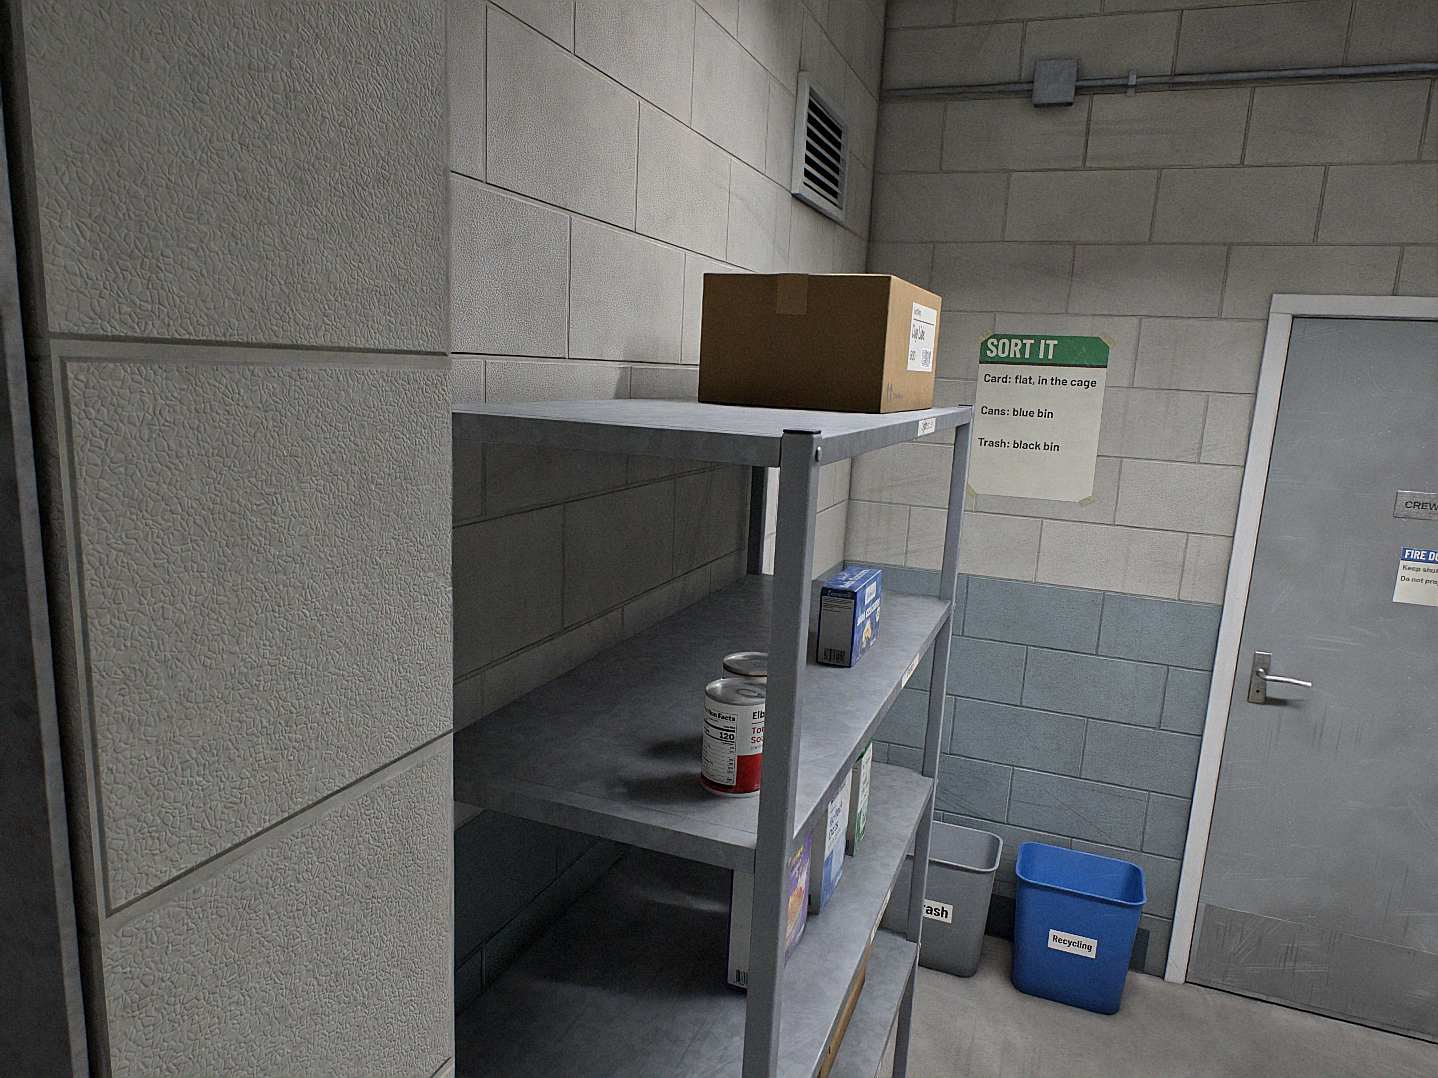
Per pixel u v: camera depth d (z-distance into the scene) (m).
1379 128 2.426
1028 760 3.012
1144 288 2.677
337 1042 0.459
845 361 1.416
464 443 1.151
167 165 0.324
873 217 2.910
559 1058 1.179
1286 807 2.767
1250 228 2.562
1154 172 2.622
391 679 0.465
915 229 2.872
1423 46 2.368
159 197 0.323
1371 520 2.574
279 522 0.388
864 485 3.057
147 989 0.355
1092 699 2.911
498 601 1.260
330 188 0.393
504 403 1.163
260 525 0.379
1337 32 2.425
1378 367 2.512
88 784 0.324
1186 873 2.882
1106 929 2.722
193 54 0.329
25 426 0.296
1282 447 2.621
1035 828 3.040
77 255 0.300
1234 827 2.827
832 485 2.867
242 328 0.360
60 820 0.321
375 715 0.457
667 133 1.563
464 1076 1.143
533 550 1.327
